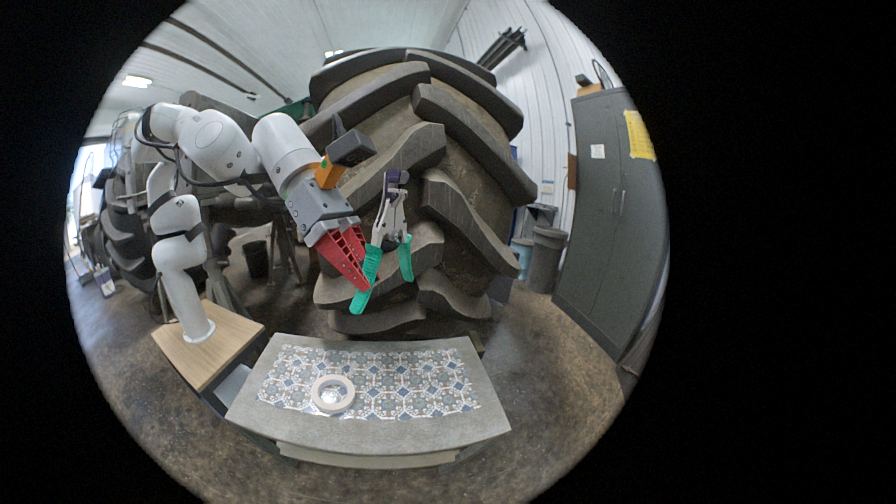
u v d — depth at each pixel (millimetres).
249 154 216
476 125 361
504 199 458
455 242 487
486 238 418
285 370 381
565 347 729
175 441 246
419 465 295
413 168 401
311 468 378
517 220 2350
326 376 359
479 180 438
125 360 450
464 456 259
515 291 1508
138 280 832
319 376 376
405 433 240
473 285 572
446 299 509
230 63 3401
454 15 2124
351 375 384
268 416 256
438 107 370
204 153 159
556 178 1475
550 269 1288
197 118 161
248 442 422
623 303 446
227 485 187
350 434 242
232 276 1924
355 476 361
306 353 444
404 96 428
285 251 1824
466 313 577
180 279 364
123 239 637
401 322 589
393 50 455
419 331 672
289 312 1383
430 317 693
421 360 418
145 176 543
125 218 652
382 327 648
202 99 452
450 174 435
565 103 979
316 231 200
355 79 469
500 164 386
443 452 322
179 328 424
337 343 488
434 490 272
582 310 839
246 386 314
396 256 481
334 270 581
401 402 309
